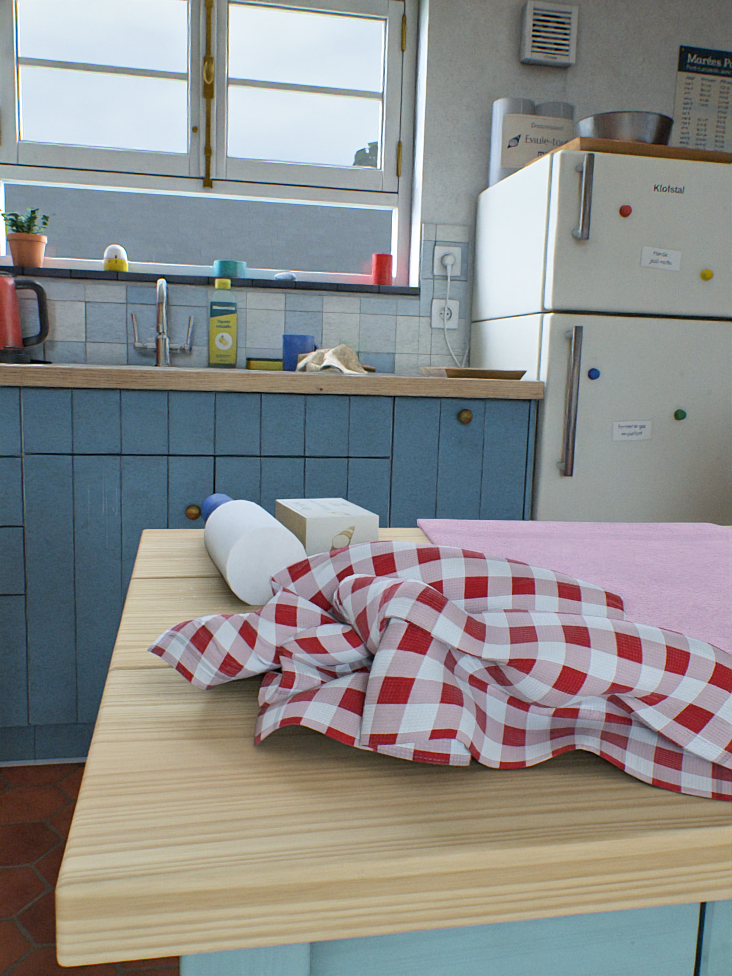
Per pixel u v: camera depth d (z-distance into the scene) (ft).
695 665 1.148
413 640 1.109
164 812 0.957
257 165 8.225
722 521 7.106
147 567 2.084
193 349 7.976
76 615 6.278
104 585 6.286
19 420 6.003
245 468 6.362
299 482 6.458
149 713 1.223
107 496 6.196
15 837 5.588
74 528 6.186
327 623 1.313
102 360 7.832
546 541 2.491
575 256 6.519
